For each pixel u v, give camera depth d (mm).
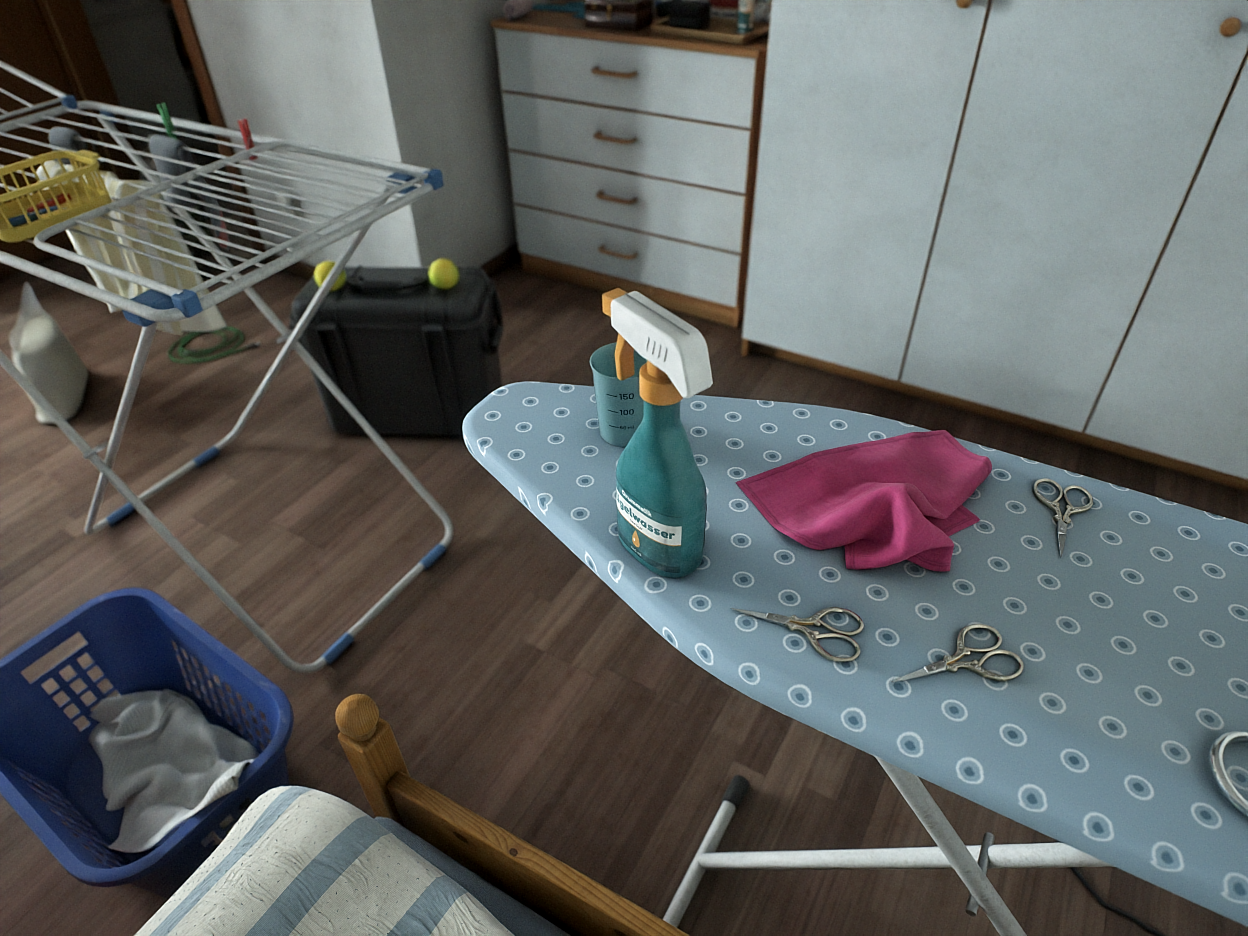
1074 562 660
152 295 1034
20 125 1618
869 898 1282
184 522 1986
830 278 2202
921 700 562
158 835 1204
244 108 2638
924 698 563
